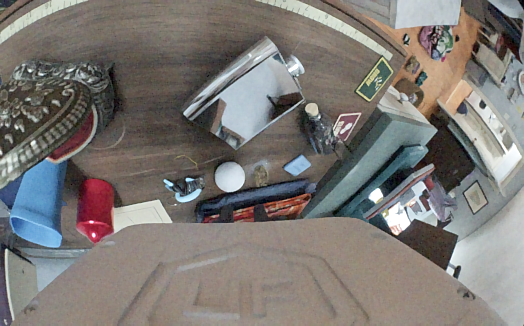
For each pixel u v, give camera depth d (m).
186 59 0.141
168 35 0.118
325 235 0.052
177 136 0.206
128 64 0.120
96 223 0.164
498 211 1.367
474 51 1.242
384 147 0.367
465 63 1.540
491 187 1.579
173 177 0.258
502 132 2.044
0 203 0.095
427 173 0.419
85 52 0.090
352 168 0.387
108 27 0.087
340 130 0.319
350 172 0.396
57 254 0.288
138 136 0.182
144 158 0.209
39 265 0.264
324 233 0.054
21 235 0.071
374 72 0.227
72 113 0.058
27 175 0.083
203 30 0.126
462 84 2.098
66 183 0.172
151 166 0.224
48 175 0.106
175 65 0.142
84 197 0.170
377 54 0.201
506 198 1.201
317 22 0.149
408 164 0.452
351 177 0.428
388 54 0.205
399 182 0.470
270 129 0.256
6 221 0.121
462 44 1.153
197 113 0.162
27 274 0.092
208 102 0.157
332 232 0.054
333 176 0.440
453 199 2.336
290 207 0.364
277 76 0.165
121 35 0.098
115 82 0.126
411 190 0.424
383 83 0.253
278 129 0.261
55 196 0.108
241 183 0.261
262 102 0.185
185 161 0.243
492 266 0.713
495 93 1.229
